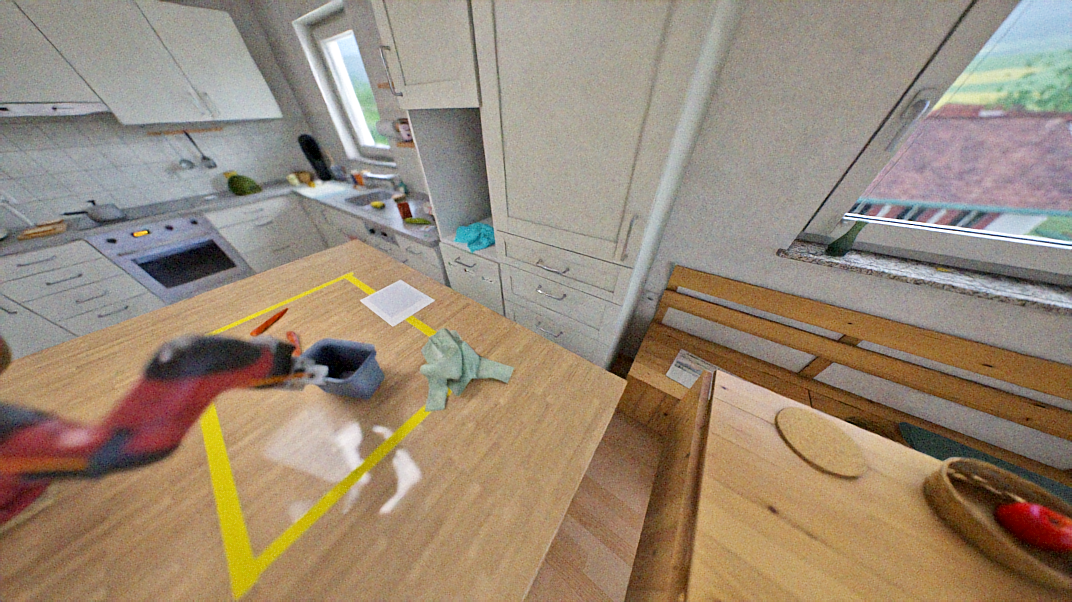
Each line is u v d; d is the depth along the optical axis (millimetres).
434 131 1133
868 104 698
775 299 1045
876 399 1054
